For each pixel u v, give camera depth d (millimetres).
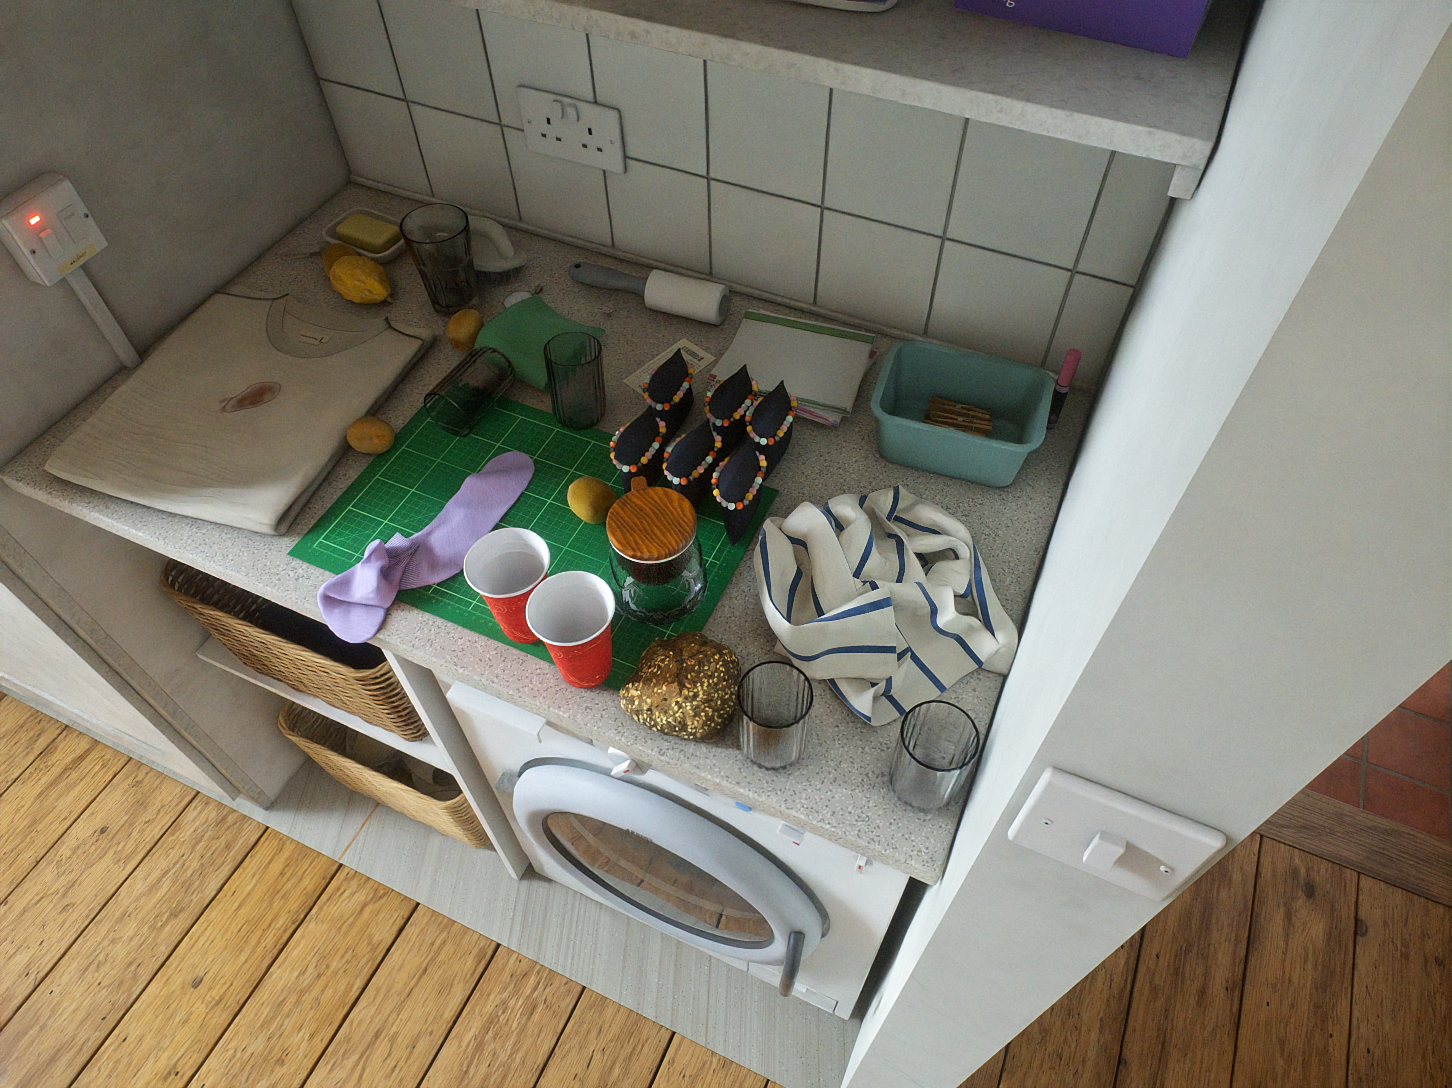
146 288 1214
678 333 1258
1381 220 229
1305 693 361
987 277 1135
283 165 1347
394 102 1320
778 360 1181
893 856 841
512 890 1708
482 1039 1563
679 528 903
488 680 945
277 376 1191
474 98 1257
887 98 747
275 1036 1566
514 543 928
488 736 1236
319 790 1822
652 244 1315
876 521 1038
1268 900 1697
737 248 1259
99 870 1730
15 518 1154
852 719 920
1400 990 1608
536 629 864
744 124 1119
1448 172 216
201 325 1235
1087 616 459
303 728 1696
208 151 1231
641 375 1209
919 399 1169
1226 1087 1521
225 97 1228
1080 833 494
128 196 1152
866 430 1152
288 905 1693
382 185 1446
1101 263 1061
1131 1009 1591
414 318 1277
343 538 1049
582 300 1299
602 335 1256
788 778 883
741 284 1301
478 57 1206
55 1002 1597
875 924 1148
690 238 1279
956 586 967
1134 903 546
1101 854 489
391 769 1795
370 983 1615
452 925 1672
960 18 785
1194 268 541
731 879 1103
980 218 1082
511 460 1115
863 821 858
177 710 1502
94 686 1462
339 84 1340
